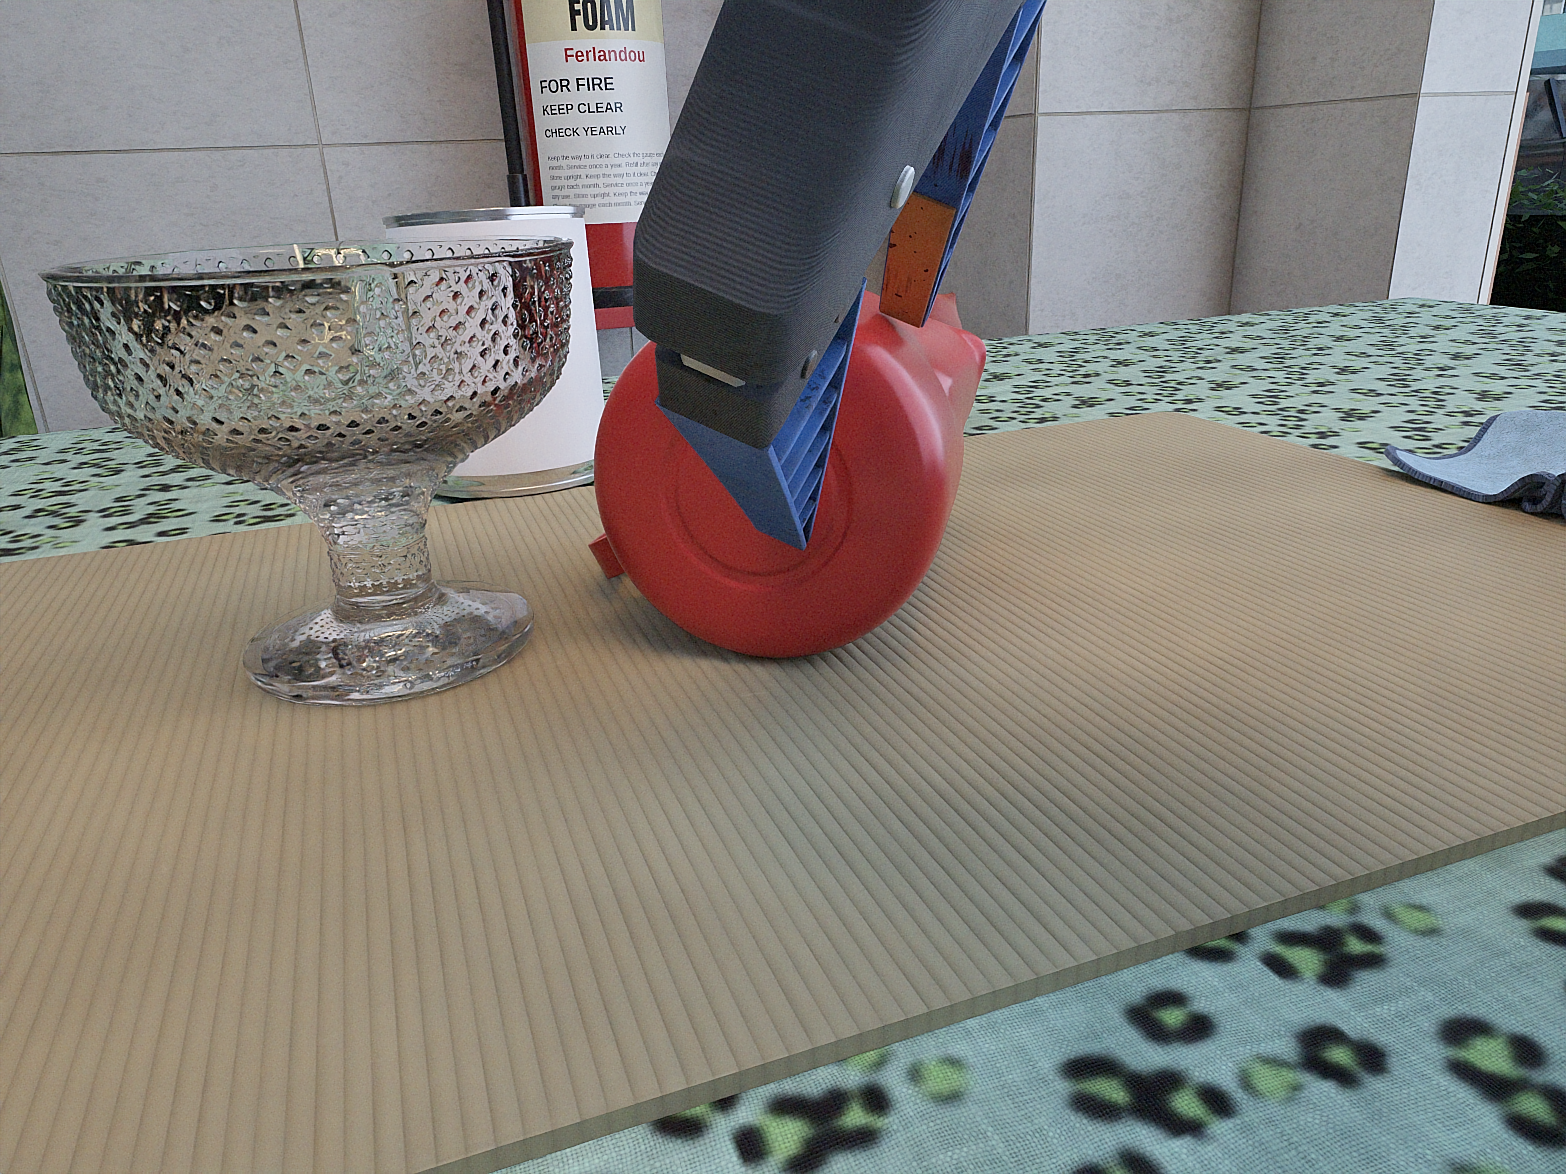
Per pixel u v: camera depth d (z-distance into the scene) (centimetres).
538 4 99.8
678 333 14.3
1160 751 23.8
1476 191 101.7
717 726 25.6
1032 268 109.9
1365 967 17.9
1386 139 99.4
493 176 116.7
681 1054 16.1
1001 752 24.0
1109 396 61.2
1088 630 30.0
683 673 28.4
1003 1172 14.5
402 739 25.6
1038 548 36.5
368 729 26.2
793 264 13.3
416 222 41.9
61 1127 15.3
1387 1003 17.1
